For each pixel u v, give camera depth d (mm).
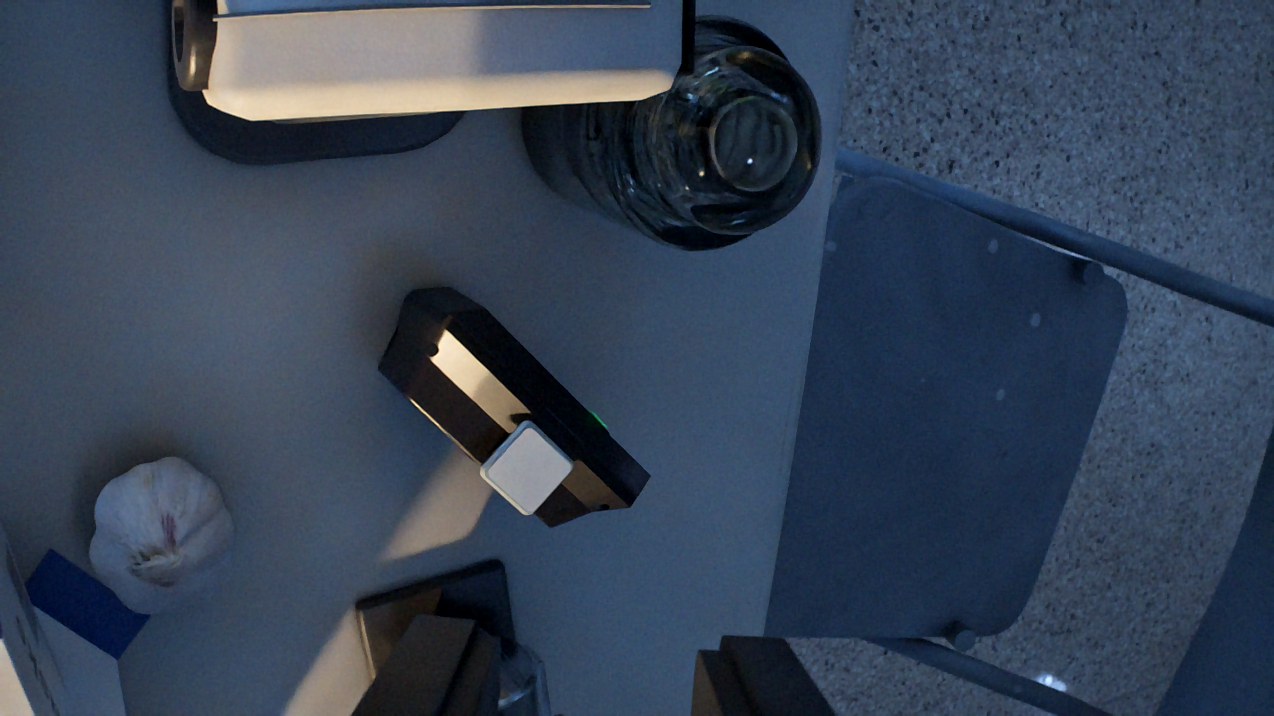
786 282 480
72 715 369
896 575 977
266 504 402
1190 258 1788
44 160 335
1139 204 1687
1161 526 1956
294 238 382
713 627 514
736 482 496
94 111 338
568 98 242
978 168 1505
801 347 494
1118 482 1848
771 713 75
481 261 416
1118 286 1017
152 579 338
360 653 436
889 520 954
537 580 464
